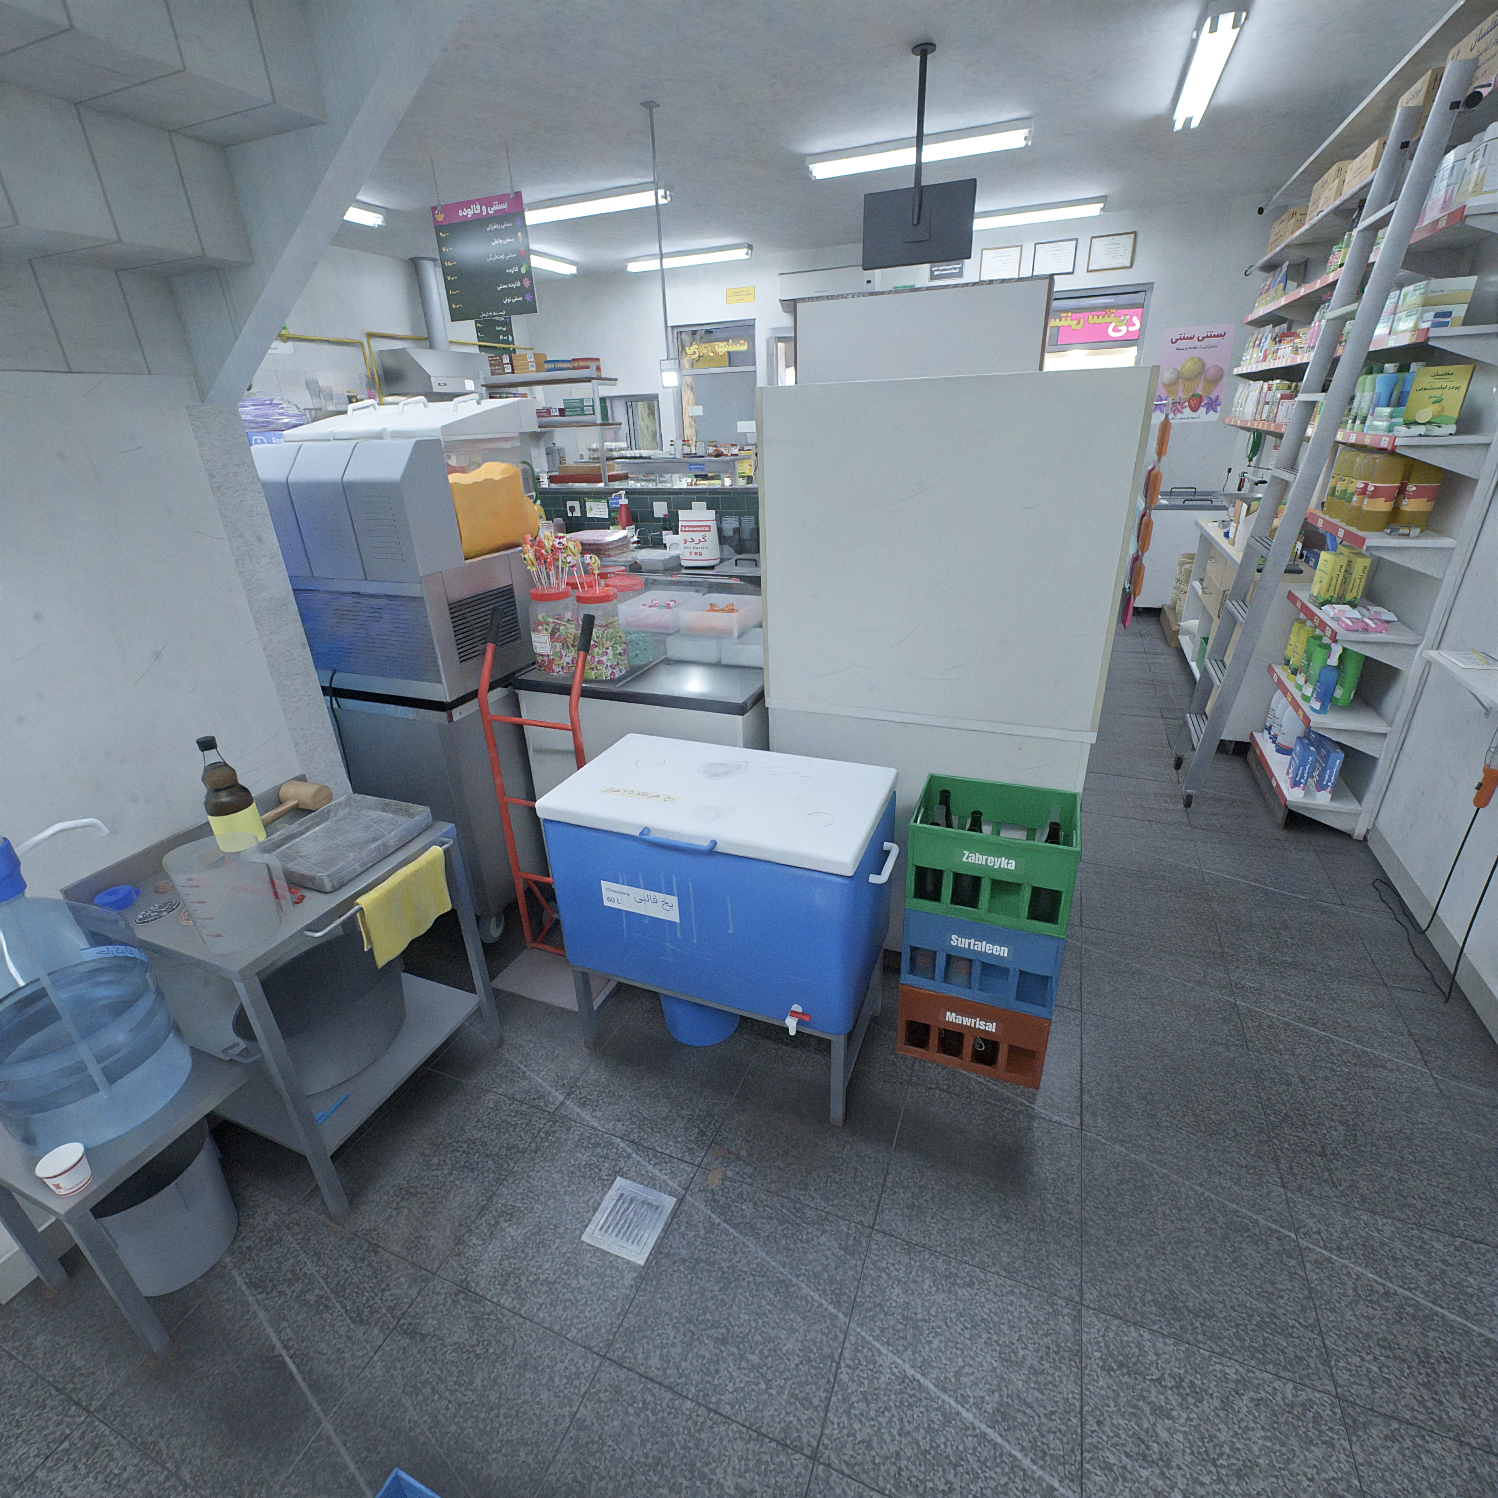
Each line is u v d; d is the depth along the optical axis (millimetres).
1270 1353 1321
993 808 1866
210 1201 1502
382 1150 1758
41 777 1433
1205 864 2707
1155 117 3872
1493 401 2330
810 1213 1582
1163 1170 1641
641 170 4372
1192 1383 1285
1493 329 2147
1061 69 3268
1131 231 5764
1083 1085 1853
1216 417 6035
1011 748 1833
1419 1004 2055
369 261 6144
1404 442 2318
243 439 1702
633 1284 1465
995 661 1761
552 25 2736
